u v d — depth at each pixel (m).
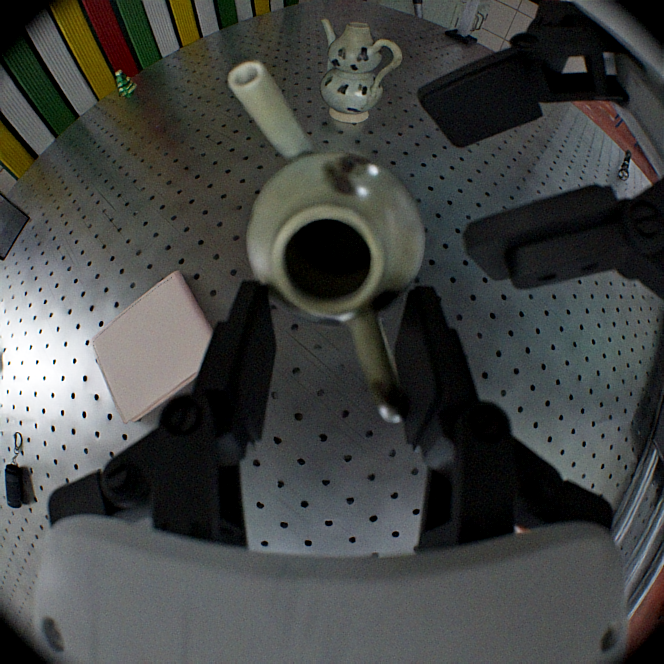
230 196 0.271
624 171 0.314
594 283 0.271
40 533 0.175
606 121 1.828
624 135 1.823
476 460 0.051
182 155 0.285
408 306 0.088
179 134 0.295
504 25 0.746
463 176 0.291
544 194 0.296
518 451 0.057
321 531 0.206
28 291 0.240
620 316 0.263
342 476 0.218
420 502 0.214
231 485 0.067
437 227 0.271
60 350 0.227
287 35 0.372
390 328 0.246
